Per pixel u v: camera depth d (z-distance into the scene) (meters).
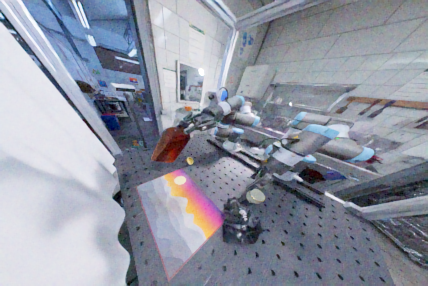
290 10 0.363
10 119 0.147
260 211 0.399
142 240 0.270
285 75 1.392
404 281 0.744
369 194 1.218
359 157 0.227
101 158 0.396
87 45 4.705
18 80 0.188
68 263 0.121
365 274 0.260
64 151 0.224
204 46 1.046
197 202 0.389
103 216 0.229
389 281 0.253
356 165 0.992
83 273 0.129
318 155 1.115
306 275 0.247
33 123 0.177
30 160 0.136
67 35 3.515
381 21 0.794
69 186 0.170
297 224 0.361
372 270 0.269
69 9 3.903
